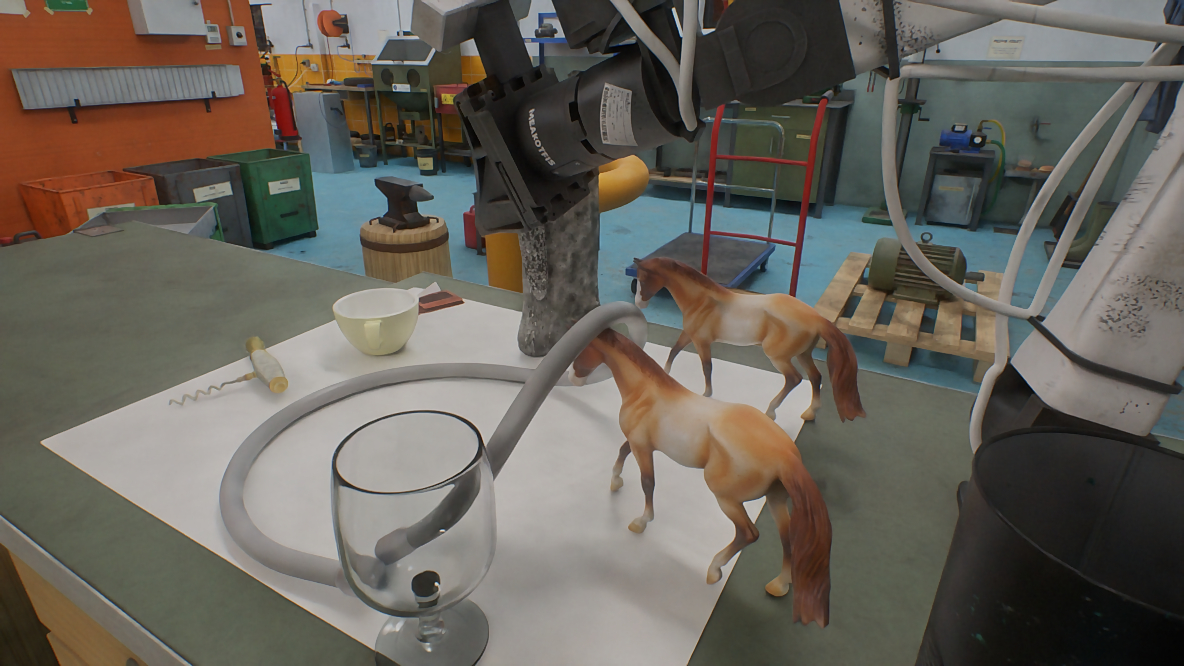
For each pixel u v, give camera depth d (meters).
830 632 0.401
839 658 0.384
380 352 0.748
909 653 0.387
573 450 0.579
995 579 0.210
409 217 2.933
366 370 0.723
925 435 0.605
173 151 4.168
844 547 0.469
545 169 0.410
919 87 5.113
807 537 0.366
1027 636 0.201
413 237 2.852
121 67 3.775
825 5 0.305
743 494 0.392
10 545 0.507
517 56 0.404
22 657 1.355
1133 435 0.348
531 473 0.548
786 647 0.391
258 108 4.606
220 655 0.385
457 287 0.976
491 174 0.457
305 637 0.397
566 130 0.379
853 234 4.791
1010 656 0.207
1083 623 0.186
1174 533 0.244
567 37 0.355
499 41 0.393
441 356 0.756
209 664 0.379
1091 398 0.346
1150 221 0.323
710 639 0.396
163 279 1.037
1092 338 0.343
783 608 0.418
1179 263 0.320
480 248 4.276
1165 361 0.337
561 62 6.631
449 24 0.369
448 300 0.908
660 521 0.493
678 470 0.552
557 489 0.528
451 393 0.675
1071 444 0.254
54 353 0.786
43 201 3.399
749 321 0.582
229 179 4.033
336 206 5.601
